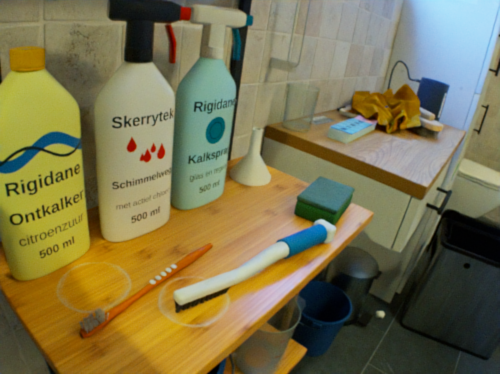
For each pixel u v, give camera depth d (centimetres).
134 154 37.9
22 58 25.7
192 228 47.0
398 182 62.1
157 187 42.6
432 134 89.8
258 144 60.4
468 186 206.7
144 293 34.6
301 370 120.0
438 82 107.7
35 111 27.8
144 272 38.1
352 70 102.8
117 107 34.3
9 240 30.7
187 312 34.0
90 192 48.2
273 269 41.8
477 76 108.8
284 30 68.7
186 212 50.4
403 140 83.7
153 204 43.2
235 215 51.5
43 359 51.5
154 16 33.2
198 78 42.9
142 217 42.6
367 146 74.2
